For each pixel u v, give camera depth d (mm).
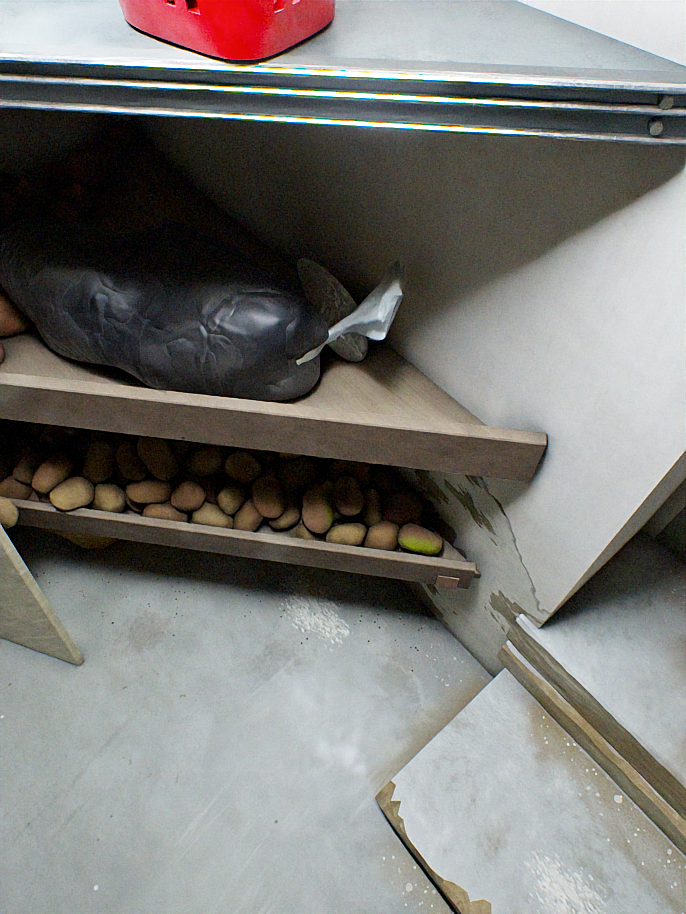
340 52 434
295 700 1455
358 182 770
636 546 1190
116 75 450
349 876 1259
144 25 450
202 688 1477
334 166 791
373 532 1126
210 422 825
